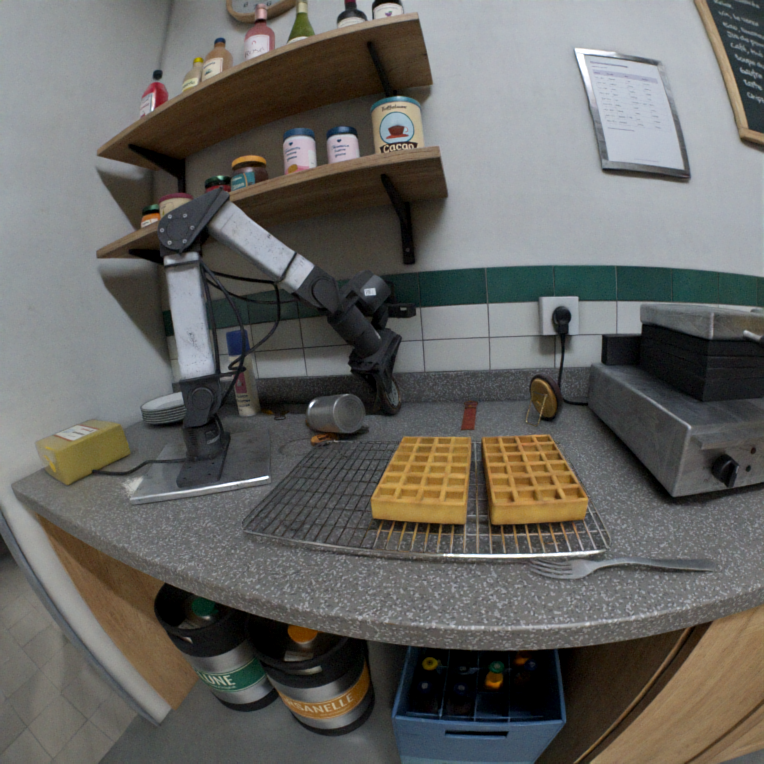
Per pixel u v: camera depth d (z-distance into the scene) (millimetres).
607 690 329
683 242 567
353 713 682
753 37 281
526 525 311
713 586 181
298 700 617
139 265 831
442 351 768
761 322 273
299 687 591
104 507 404
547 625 209
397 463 421
